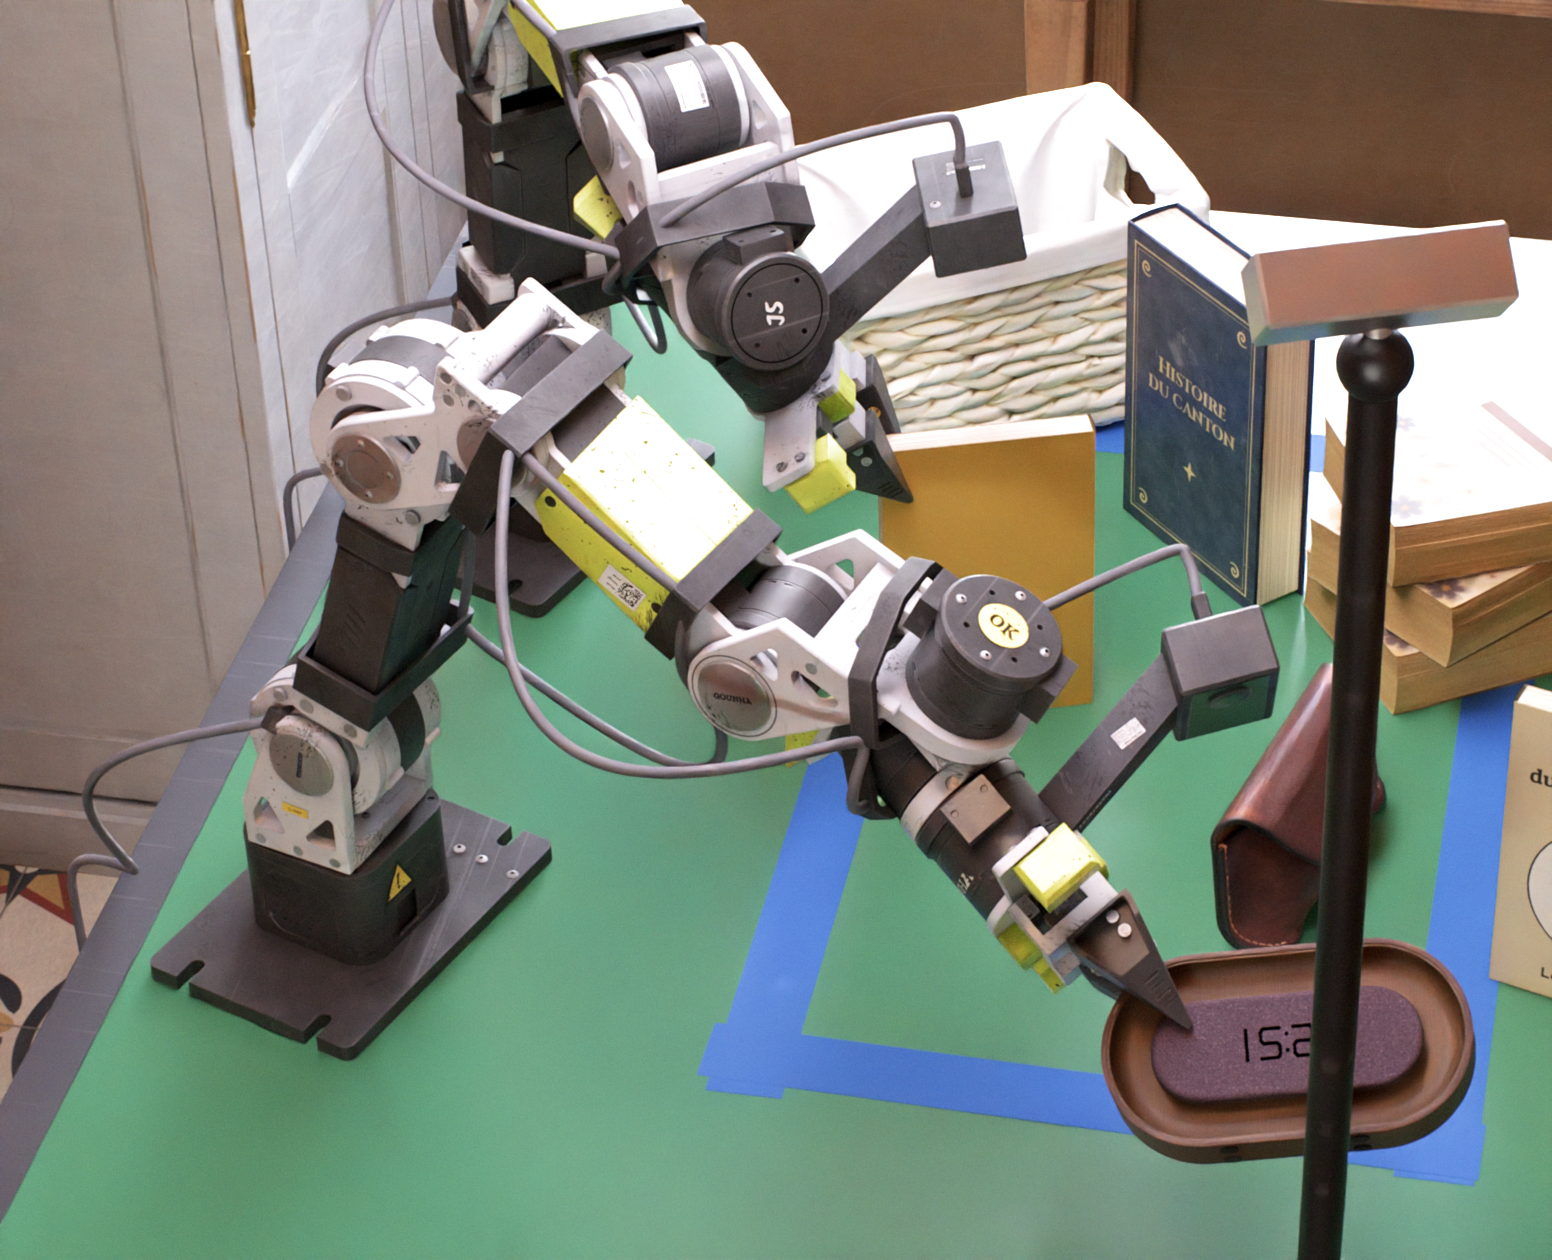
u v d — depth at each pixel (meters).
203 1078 1.986
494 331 1.799
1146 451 2.292
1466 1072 1.725
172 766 3.458
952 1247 1.878
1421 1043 1.730
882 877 2.088
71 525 3.330
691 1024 2.005
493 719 2.203
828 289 2.022
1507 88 3.922
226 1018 2.020
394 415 1.807
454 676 2.235
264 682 2.242
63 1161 1.943
